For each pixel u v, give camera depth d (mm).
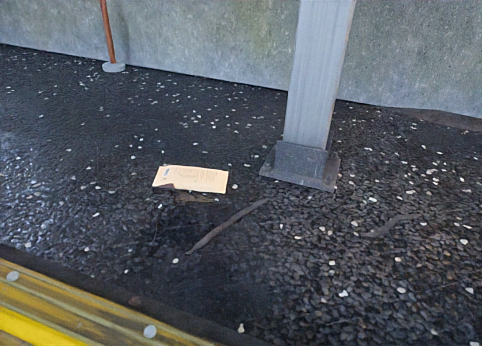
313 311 558
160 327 407
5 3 1674
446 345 518
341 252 670
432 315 561
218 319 539
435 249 687
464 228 743
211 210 760
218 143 1016
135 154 945
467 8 1057
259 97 1337
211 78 1502
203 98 1305
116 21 1511
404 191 850
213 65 1458
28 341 398
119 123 1099
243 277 610
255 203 779
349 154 993
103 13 1414
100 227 701
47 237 671
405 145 1053
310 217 753
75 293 441
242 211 752
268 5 1255
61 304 426
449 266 650
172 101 1268
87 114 1145
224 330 432
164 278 601
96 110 1175
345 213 769
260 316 547
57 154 928
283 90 1413
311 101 759
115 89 1346
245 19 1310
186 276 607
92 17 1543
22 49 1758
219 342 407
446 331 538
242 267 629
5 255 508
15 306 424
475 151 1038
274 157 942
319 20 667
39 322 407
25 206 745
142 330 405
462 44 1110
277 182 860
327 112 759
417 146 1050
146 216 734
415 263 653
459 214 783
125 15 1480
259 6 1267
